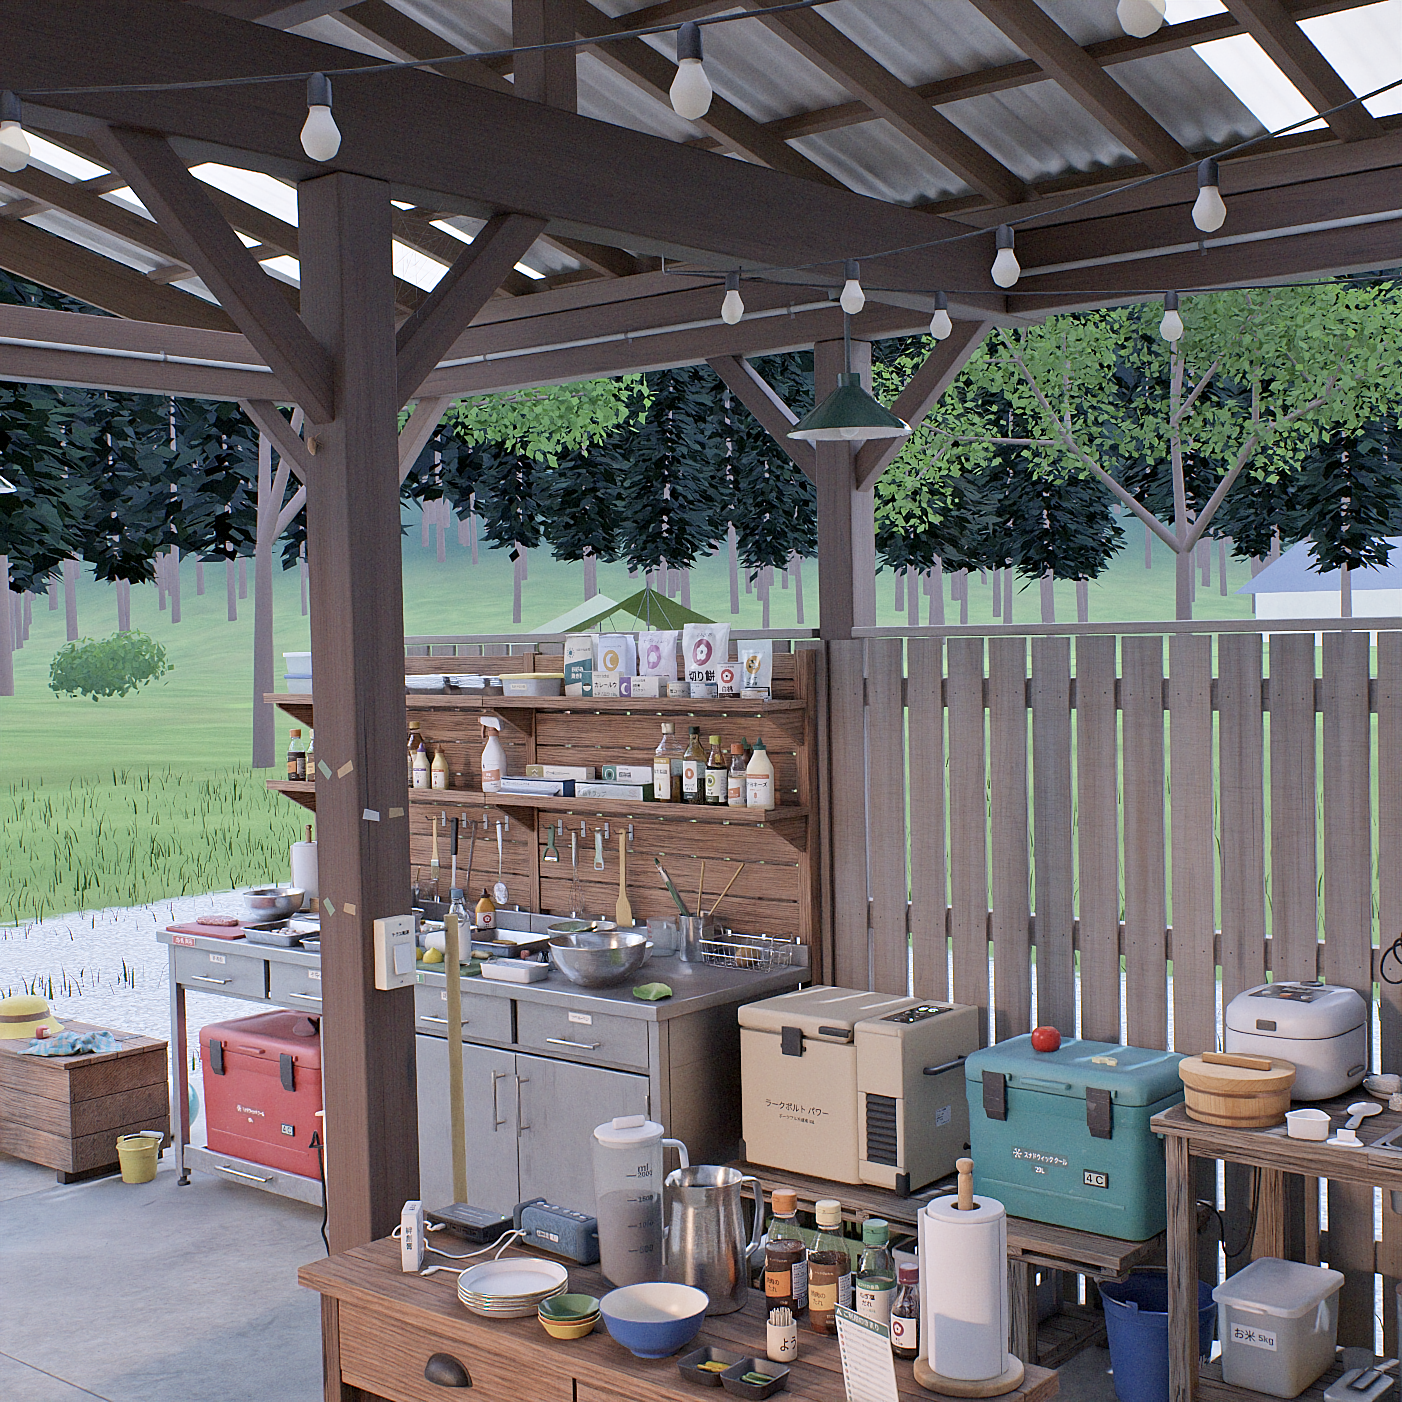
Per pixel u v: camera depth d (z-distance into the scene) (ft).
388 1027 10.630
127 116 9.283
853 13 13.935
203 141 9.657
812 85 15.075
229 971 19.409
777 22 13.271
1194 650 14.757
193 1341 15.702
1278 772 14.358
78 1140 20.218
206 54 9.637
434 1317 9.278
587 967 16.161
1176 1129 12.826
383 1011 10.600
